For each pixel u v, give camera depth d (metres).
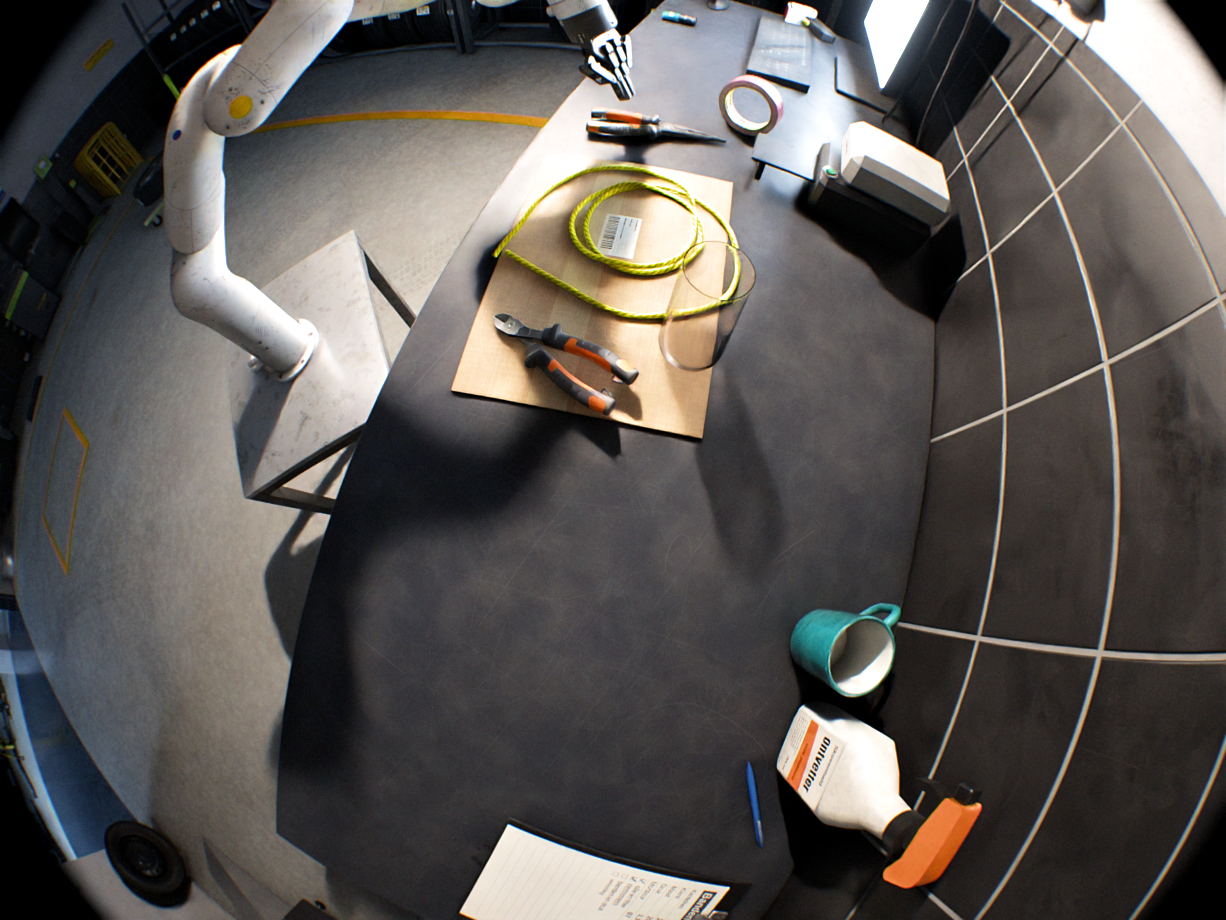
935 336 0.541
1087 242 0.232
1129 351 0.187
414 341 0.497
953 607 0.362
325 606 0.419
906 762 0.317
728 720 0.415
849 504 0.475
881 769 0.266
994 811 0.179
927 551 0.443
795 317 0.527
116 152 1.561
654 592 0.445
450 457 0.467
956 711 0.290
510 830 0.367
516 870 0.351
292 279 0.674
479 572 0.441
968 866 0.162
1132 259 0.171
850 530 0.468
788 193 0.582
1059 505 0.256
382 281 0.854
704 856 0.370
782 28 0.737
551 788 0.388
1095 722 0.135
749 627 0.440
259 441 0.599
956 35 0.428
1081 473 0.236
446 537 0.447
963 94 0.452
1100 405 0.223
